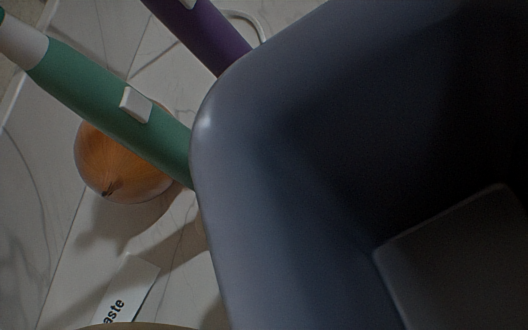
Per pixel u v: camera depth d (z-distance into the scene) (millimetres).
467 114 202
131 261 363
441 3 157
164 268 348
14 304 377
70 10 391
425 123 197
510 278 228
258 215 156
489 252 237
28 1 381
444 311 237
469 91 191
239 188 160
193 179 159
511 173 232
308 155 197
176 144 246
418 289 247
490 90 190
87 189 423
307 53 165
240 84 170
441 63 176
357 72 171
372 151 204
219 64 274
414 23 161
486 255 238
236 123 172
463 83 187
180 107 398
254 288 138
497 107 198
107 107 212
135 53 454
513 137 206
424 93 185
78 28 400
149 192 335
